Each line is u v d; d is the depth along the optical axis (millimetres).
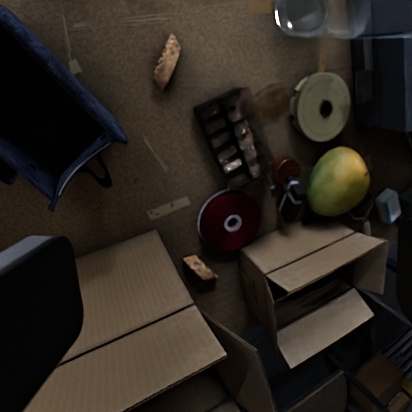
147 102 506
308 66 669
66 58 428
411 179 955
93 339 316
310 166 717
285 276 532
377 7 656
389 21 683
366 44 667
